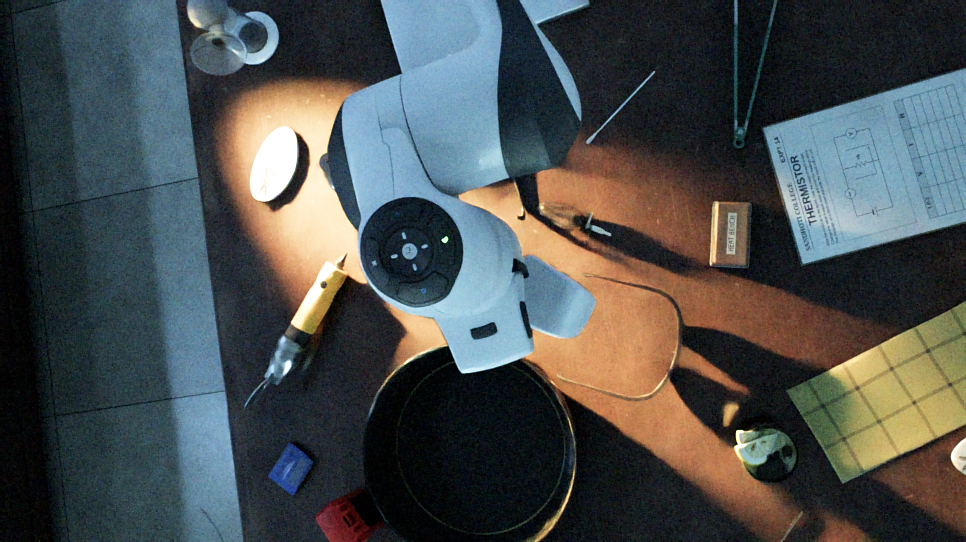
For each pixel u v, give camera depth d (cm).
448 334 71.4
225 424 246.3
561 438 136.8
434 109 60.5
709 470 132.3
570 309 75.7
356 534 130.6
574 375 137.2
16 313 247.7
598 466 135.8
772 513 130.1
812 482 129.1
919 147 127.6
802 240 130.5
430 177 62.1
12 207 252.8
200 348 248.9
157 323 252.2
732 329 132.4
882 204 128.4
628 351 135.6
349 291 145.8
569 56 139.5
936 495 125.4
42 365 259.7
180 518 248.0
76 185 259.8
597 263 137.2
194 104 153.4
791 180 131.2
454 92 60.3
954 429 125.2
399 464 142.1
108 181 257.6
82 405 256.3
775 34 132.9
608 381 136.0
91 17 261.2
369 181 59.9
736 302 132.4
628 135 137.0
